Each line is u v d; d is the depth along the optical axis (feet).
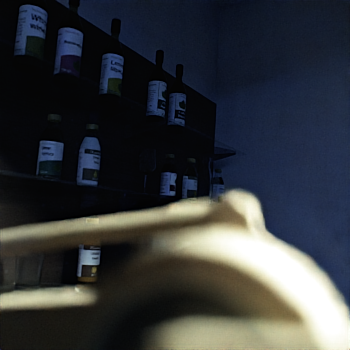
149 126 5.069
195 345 0.325
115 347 0.424
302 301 0.382
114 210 5.105
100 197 4.443
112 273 0.448
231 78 7.698
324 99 6.691
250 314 0.387
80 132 4.615
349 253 6.147
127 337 0.421
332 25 6.799
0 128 3.740
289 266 0.499
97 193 4.476
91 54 4.788
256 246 0.517
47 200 4.196
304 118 6.825
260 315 0.388
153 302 0.419
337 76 6.631
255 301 0.392
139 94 5.593
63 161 4.391
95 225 0.834
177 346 0.329
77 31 3.952
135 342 0.417
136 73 5.540
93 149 4.061
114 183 5.112
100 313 0.445
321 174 6.541
